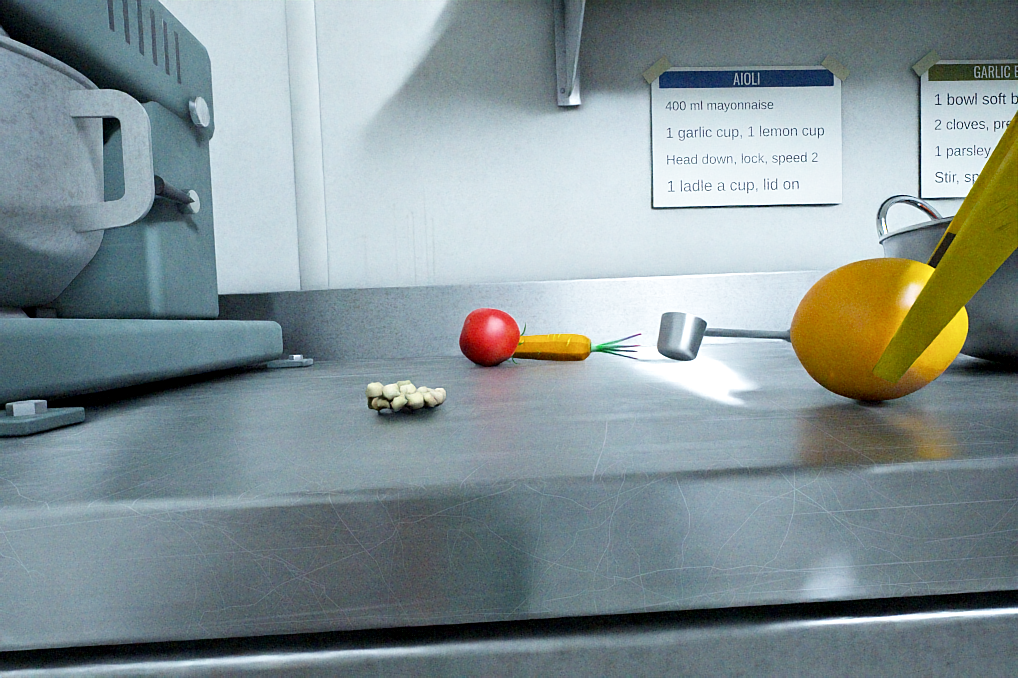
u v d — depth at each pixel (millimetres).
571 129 815
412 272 813
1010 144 228
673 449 185
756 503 158
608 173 819
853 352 242
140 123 393
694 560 158
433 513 154
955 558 160
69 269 417
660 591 157
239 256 803
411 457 189
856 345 241
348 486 158
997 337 349
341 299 785
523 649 161
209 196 673
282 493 155
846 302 245
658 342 522
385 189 808
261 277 805
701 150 818
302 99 797
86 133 409
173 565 152
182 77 610
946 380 324
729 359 532
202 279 647
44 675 157
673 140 816
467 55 806
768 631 164
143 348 417
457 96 807
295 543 153
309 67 796
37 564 151
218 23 792
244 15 793
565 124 814
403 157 807
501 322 550
